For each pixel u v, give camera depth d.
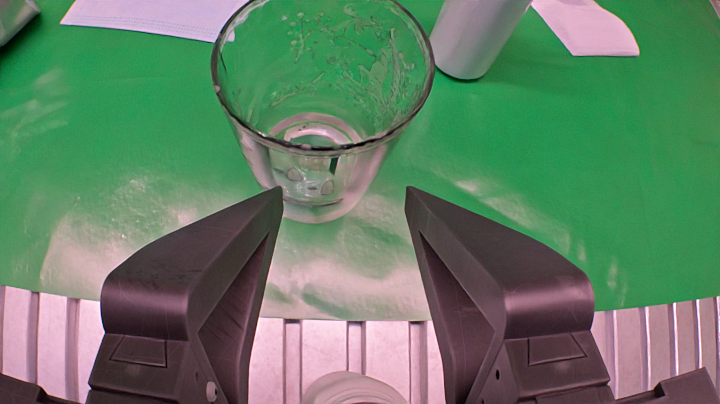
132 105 0.255
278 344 0.229
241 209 0.115
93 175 0.235
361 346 0.244
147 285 0.070
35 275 0.208
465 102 0.298
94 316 0.211
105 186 0.235
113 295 0.068
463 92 0.300
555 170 0.294
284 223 0.249
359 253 0.252
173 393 0.062
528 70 0.320
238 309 0.111
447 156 0.281
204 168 0.251
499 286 0.076
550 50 0.333
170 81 0.265
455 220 0.110
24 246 0.211
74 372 0.207
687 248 0.299
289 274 0.241
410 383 0.235
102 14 0.270
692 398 0.063
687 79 0.373
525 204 0.281
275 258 0.242
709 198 0.324
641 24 0.384
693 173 0.328
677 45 0.391
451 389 0.106
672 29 0.400
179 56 0.272
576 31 0.334
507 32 0.250
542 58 0.328
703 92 0.374
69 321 0.209
